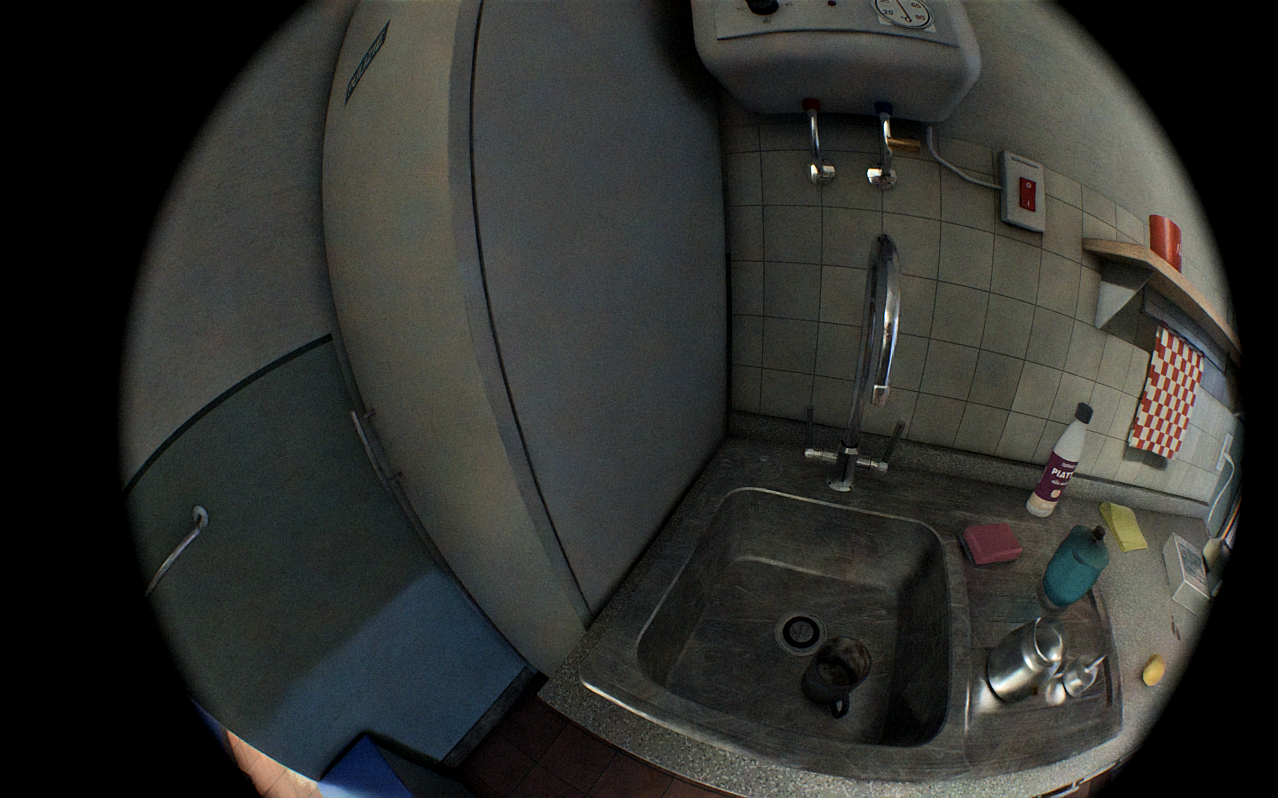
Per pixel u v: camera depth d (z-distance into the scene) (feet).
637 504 1.430
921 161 1.129
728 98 1.385
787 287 1.806
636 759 2.366
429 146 0.455
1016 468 1.479
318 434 1.249
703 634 1.591
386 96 0.426
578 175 0.779
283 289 0.880
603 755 2.382
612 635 1.109
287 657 0.771
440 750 1.778
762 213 1.662
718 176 1.605
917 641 1.137
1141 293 0.567
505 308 0.698
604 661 1.014
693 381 1.754
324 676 1.003
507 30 0.373
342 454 1.412
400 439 1.291
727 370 2.242
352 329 1.129
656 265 1.242
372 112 0.475
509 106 0.508
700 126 1.311
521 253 0.698
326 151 0.719
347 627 1.316
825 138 1.300
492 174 0.554
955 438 1.694
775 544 1.931
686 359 1.633
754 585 1.850
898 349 1.666
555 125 0.645
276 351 0.926
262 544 0.833
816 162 1.199
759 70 0.796
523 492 0.853
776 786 0.581
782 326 1.926
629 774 2.196
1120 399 0.907
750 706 1.207
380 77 0.395
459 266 0.570
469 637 2.375
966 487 1.622
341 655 1.203
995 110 0.727
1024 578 0.986
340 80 0.460
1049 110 0.482
